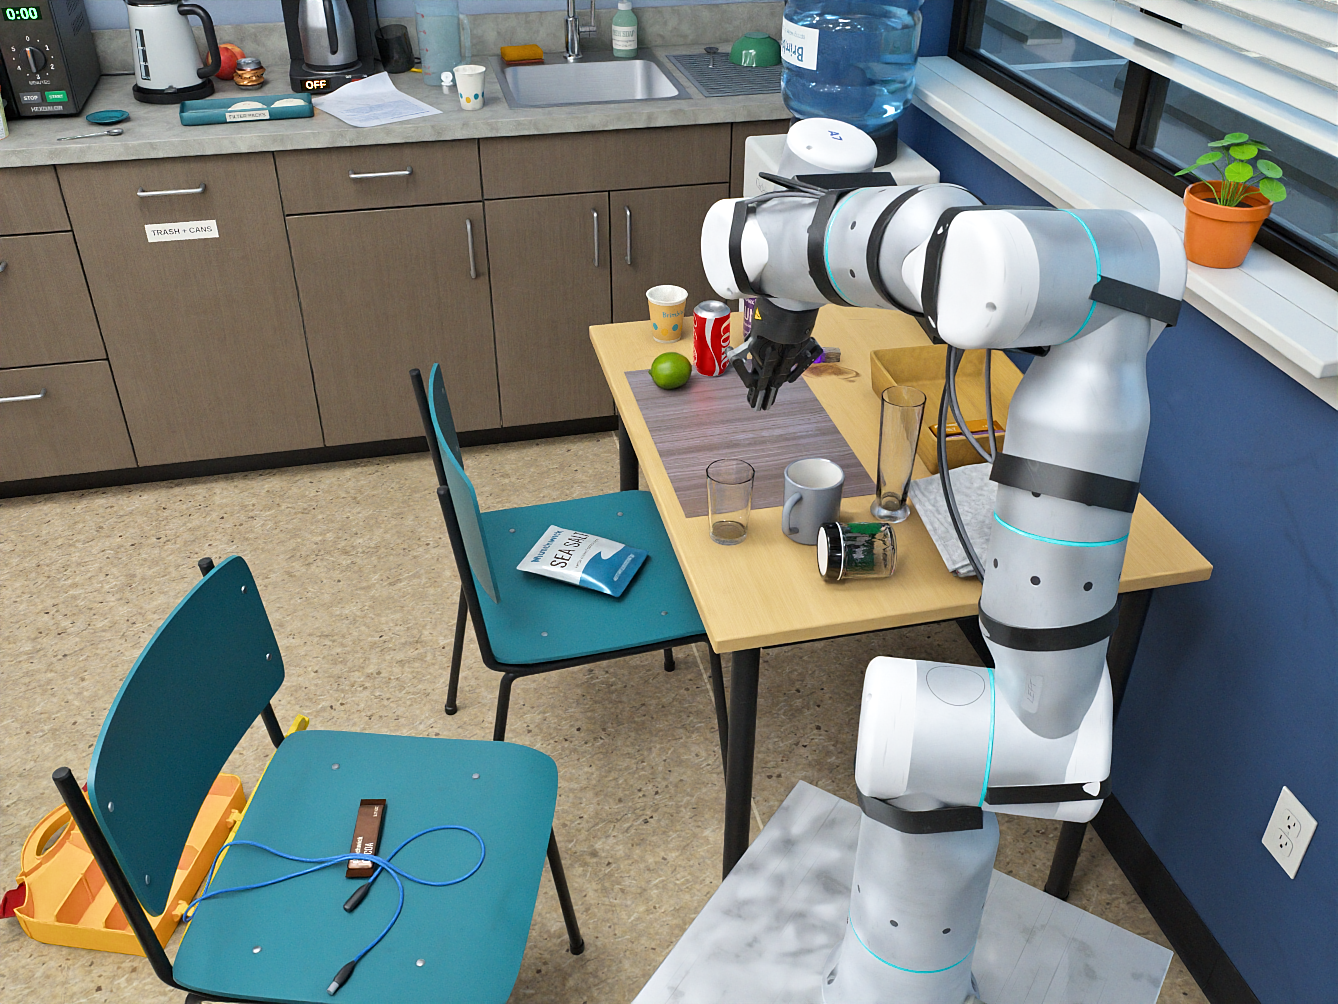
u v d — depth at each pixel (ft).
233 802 7.223
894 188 3.319
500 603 6.662
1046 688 3.183
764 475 6.016
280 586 9.194
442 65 10.309
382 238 9.372
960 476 5.679
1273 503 5.443
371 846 5.220
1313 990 5.579
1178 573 5.403
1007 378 6.589
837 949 4.182
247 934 4.878
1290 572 5.389
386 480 10.430
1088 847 7.184
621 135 9.366
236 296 9.354
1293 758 5.520
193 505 10.089
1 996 6.311
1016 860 7.100
